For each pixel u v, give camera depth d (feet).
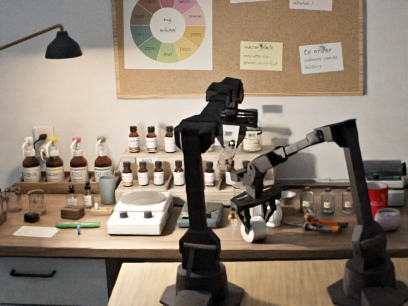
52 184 10.261
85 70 10.348
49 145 10.574
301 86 10.065
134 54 10.187
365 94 10.044
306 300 7.469
